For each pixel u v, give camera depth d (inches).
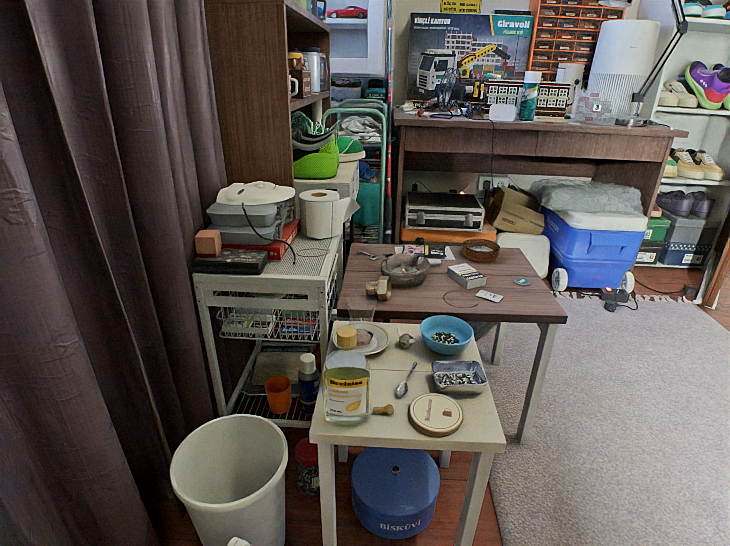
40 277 19.43
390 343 33.15
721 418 46.55
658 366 55.27
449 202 78.10
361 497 34.20
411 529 34.05
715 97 70.09
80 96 23.77
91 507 25.17
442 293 39.27
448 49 76.84
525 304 37.48
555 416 46.99
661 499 37.37
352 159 54.12
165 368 32.98
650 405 48.57
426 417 25.45
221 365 42.27
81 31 22.23
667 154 65.11
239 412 47.10
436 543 34.12
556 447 42.99
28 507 21.20
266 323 35.96
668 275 81.86
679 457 41.67
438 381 28.90
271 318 38.63
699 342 60.44
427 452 42.64
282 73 39.08
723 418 46.54
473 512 27.90
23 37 18.93
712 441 43.50
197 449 31.41
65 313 20.80
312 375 38.85
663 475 39.74
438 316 33.59
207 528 27.39
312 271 33.95
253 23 37.30
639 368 54.88
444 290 39.80
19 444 21.90
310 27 57.25
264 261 33.76
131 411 30.53
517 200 82.97
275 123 41.14
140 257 28.46
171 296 32.54
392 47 71.58
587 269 72.10
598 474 39.96
